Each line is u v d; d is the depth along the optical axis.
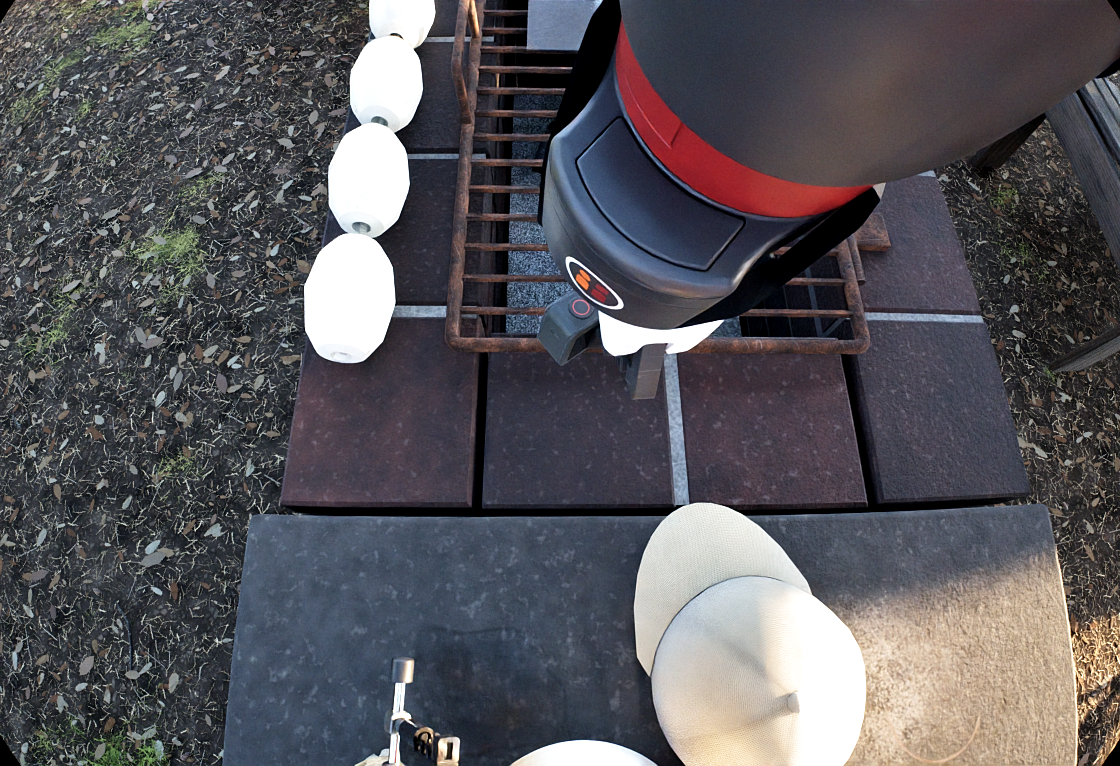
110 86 1.415
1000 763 0.458
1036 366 1.169
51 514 0.997
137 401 1.088
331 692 0.476
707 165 0.129
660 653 0.475
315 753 0.457
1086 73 0.073
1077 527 1.039
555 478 0.555
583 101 0.172
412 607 0.504
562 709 0.477
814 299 0.710
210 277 1.187
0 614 0.920
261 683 0.475
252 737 0.458
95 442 1.054
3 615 0.920
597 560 0.524
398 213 0.620
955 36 0.070
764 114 0.099
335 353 0.555
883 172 0.106
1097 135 0.951
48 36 1.519
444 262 0.641
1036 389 1.149
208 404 1.090
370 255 0.556
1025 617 0.508
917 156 0.098
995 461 0.571
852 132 0.094
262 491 1.032
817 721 0.393
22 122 1.375
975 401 0.596
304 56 1.449
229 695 0.471
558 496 0.548
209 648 0.928
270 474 1.044
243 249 1.222
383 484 0.548
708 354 0.610
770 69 0.090
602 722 0.474
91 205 1.263
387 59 0.641
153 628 0.935
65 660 0.902
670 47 0.103
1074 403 1.139
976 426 0.585
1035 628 0.504
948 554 0.531
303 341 1.145
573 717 0.475
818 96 0.089
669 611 0.488
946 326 0.629
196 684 0.905
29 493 1.010
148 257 1.211
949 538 0.537
